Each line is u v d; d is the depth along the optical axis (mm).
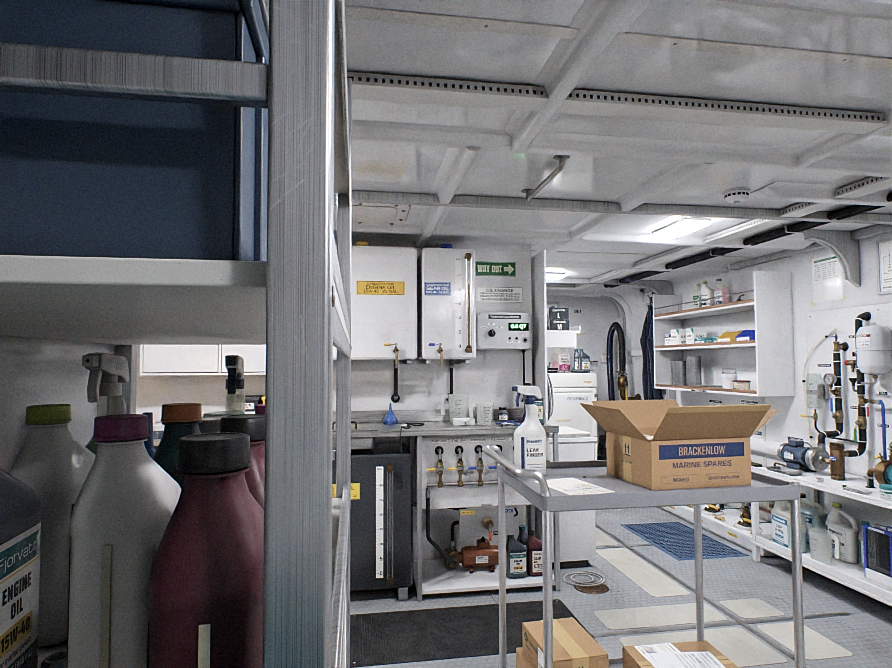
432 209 2675
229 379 1008
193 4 319
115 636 427
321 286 271
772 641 2450
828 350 3433
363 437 2866
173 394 3185
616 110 1591
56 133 307
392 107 1650
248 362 3038
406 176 2259
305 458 266
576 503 1478
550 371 5378
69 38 310
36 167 305
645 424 1939
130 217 312
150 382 3168
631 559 3479
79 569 425
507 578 3054
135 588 432
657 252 3840
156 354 2965
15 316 464
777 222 2874
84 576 425
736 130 1825
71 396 953
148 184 314
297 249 269
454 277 3169
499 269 3523
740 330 3989
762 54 1365
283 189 270
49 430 570
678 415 1576
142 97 274
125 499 435
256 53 370
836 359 3293
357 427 3032
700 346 4284
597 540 3855
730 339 3979
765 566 3355
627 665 1835
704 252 3847
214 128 322
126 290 305
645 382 5453
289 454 265
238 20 327
